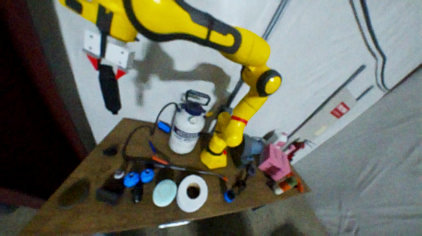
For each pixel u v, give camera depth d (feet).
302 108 3.613
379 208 3.809
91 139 2.628
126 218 1.158
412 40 2.794
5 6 0.862
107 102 1.008
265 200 2.154
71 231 0.903
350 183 4.770
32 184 1.549
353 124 5.197
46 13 1.200
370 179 4.243
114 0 0.579
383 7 2.038
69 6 0.553
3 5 0.855
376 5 1.986
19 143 1.307
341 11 1.934
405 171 3.501
